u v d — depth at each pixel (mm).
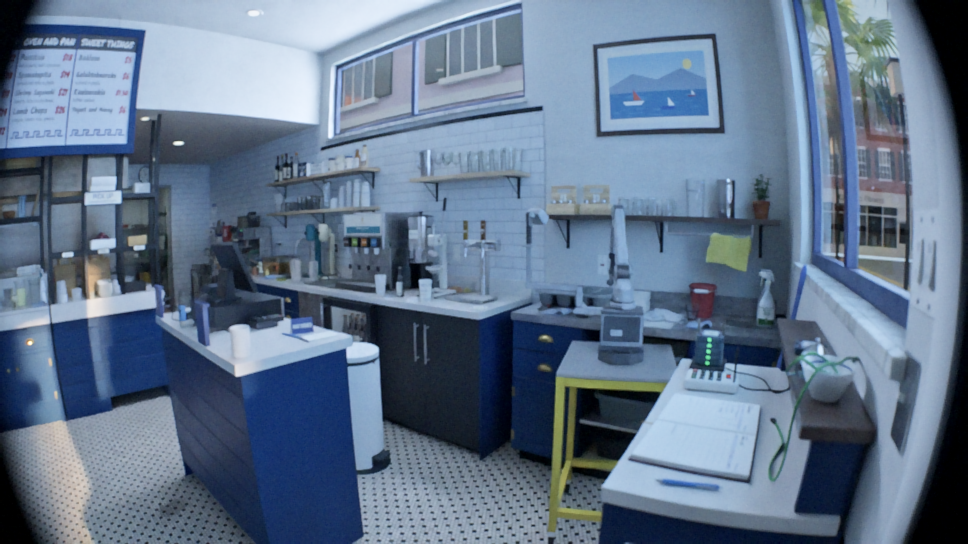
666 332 2244
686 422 961
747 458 753
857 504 481
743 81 2340
